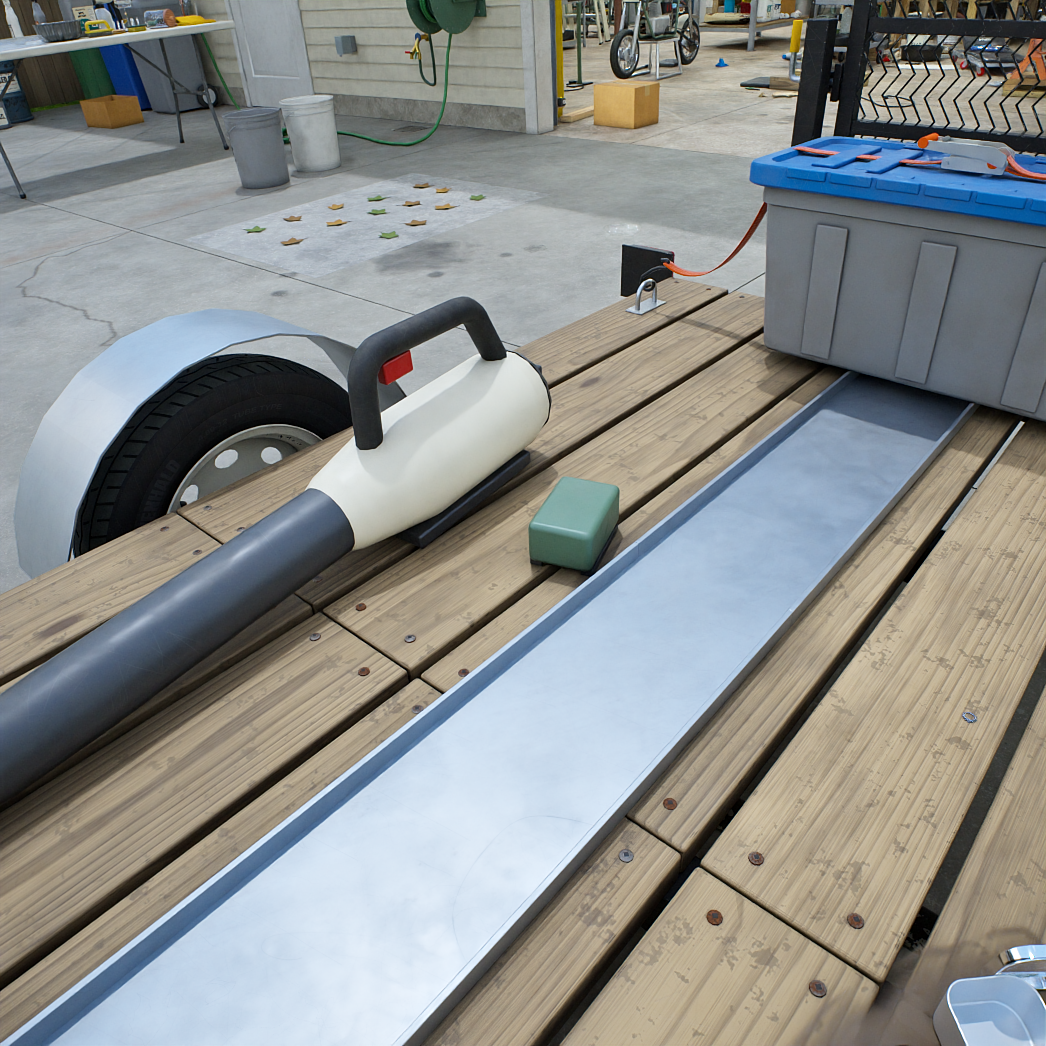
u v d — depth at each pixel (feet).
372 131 18.215
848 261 3.924
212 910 1.937
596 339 4.884
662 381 4.364
